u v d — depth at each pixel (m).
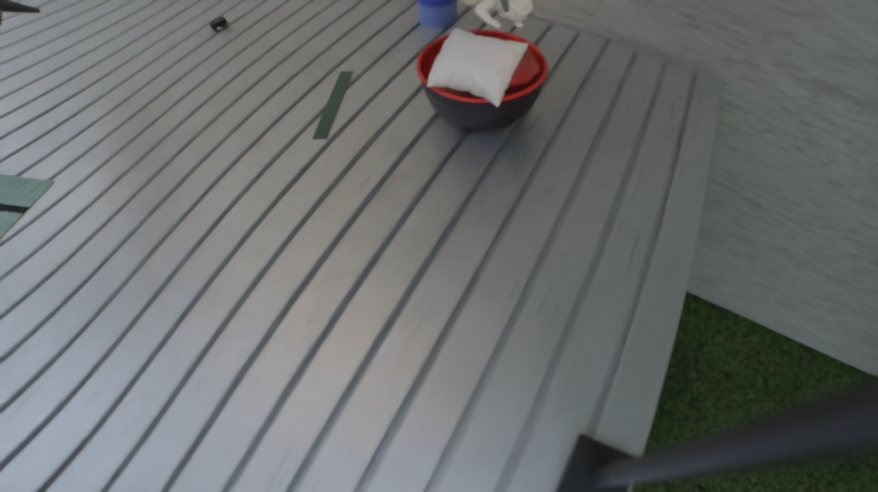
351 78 0.618
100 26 0.735
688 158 0.542
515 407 0.378
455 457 0.355
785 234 0.888
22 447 0.346
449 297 0.432
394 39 0.676
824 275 0.918
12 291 0.425
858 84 0.576
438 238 0.468
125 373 0.380
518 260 0.455
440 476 0.358
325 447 0.356
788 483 0.975
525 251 0.461
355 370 0.392
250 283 0.436
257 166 0.523
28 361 0.383
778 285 1.027
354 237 0.467
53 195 0.501
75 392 0.374
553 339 0.411
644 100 0.603
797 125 0.679
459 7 0.738
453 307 0.426
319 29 0.701
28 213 0.485
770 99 0.669
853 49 0.545
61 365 0.382
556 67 0.657
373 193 0.508
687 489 0.977
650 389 0.386
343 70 0.630
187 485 0.332
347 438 0.360
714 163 0.842
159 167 0.527
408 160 0.526
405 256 0.455
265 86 0.614
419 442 0.361
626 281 0.444
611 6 0.676
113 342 0.397
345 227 0.479
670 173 0.542
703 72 0.654
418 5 0.675
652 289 0.440
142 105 0.600
